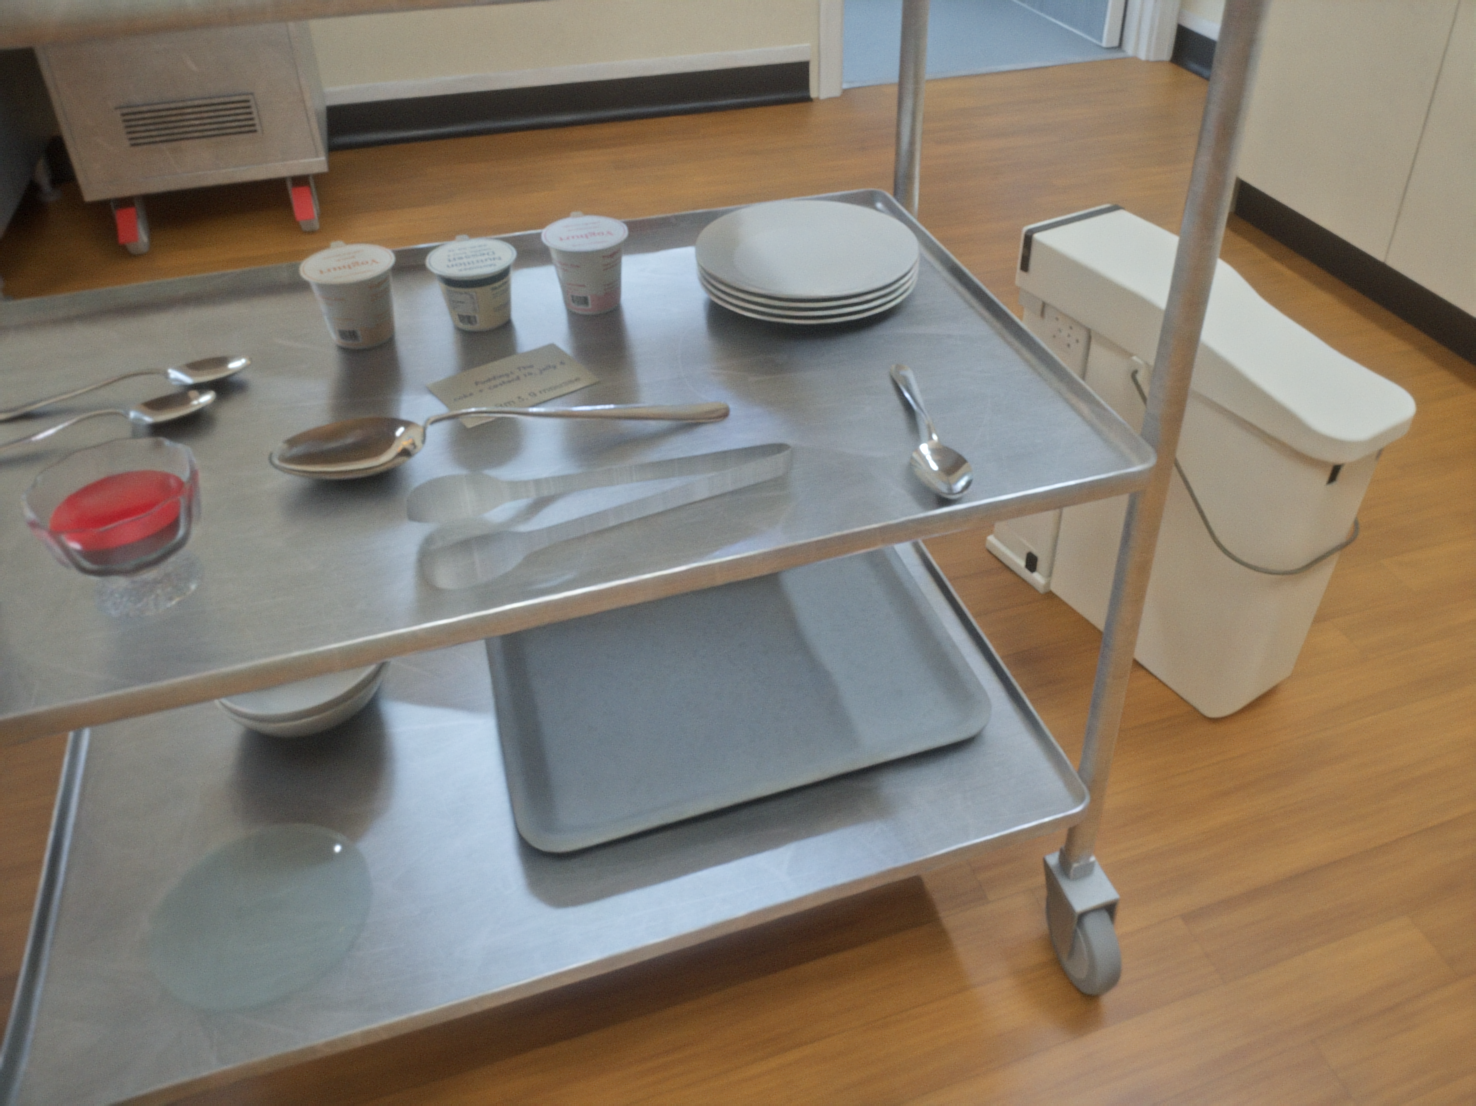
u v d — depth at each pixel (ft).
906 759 3.374
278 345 3.054
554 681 3.593
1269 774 4.264
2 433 2.710
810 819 3.202
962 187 8.769
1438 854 3.985
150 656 2.128
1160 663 4.580
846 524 2.463
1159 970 3.633
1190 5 11.101
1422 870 3.933
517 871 3.061
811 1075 3.356
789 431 2.750
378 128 9.328
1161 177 8.949
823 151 9.353
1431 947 3.698
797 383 2.929
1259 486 3.855
